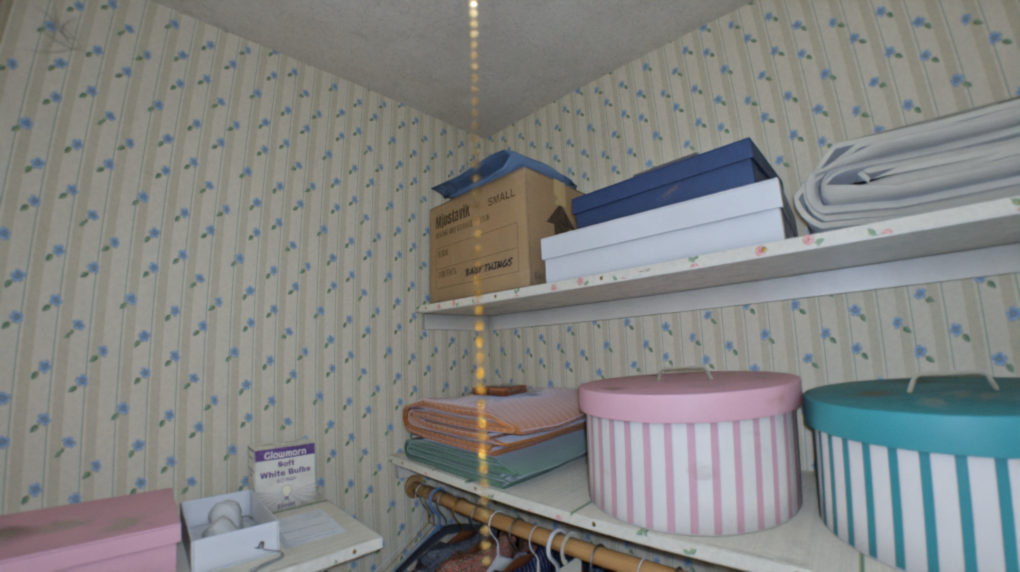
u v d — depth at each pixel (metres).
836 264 0.643
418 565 0.849
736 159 0.600
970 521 0.320
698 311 0.900
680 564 0.858
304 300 0.949
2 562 0.359
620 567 0.627
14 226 0.576
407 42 0.977
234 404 0.802
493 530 0.990
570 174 1.201
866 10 0.687
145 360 0.696
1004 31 0.541
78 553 0.407
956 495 0.331
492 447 0.795
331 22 0.887
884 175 0.465
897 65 0.650
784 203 0.582
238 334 0.829
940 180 0.420
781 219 0.555
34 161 0.603
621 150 1.082
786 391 0.535
